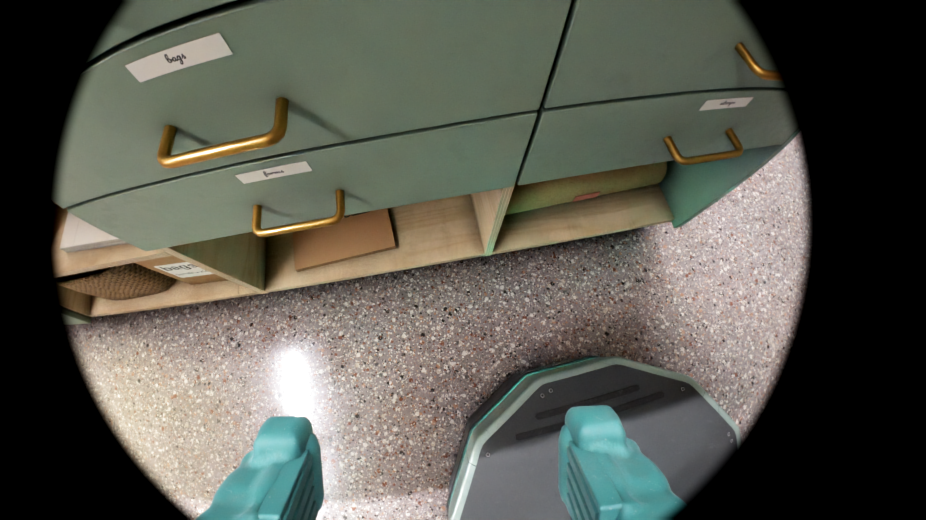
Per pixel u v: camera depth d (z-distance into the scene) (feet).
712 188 2.056
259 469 0.265
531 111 1.024
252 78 0.735
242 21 0.606
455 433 2.319
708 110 1.114
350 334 2.654
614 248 2.794
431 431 2.335
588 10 0.704
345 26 0.664
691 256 2.712
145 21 0.545
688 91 1.028
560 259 2.789
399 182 1.259
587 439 0.276
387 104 0.889
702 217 2.847
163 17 0.551
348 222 2.607
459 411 2.378
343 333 2.660
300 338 2.663
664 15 0.727
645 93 0.993
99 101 0.671
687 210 2.335
